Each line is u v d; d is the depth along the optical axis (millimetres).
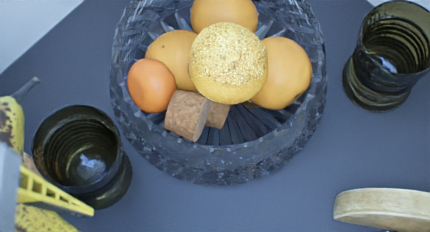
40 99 774
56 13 785
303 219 732
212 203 737
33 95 775
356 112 769
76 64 787
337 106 771
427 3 728
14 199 251
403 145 757
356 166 750
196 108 638
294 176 747
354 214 693
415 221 676
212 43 634
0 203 241
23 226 412
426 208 665
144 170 749
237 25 651
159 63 674
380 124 765
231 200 738
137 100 682
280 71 665
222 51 631
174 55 701
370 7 809
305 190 742
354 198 696
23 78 782
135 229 729
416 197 669
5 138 454
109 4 810
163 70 670
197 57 637
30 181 382
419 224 685
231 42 635
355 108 771
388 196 675
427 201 668
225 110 725
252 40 645
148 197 739
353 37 797
